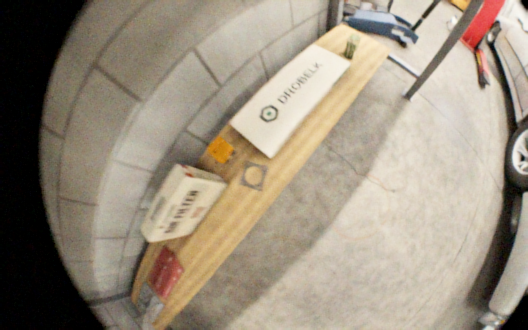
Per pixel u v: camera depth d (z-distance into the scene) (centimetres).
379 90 79.4
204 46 35.5
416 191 64.9
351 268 57.7
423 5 120.8
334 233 62.5
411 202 63.8
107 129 20.6
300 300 54.2
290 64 58.6
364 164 69.5
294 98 54.2
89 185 17.0
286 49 67.3
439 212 61.0
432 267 53.1
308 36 72.4
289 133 52.0
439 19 111.9
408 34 81.2
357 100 77.9
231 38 41.1
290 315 51.6
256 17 41.8
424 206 62.7
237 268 59.0
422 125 73.4
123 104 22.9
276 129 51.5
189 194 34.3
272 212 65.7
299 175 69.4
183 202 33.5
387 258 57.7
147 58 22.8
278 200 67.0
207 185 39.7
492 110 75.8
